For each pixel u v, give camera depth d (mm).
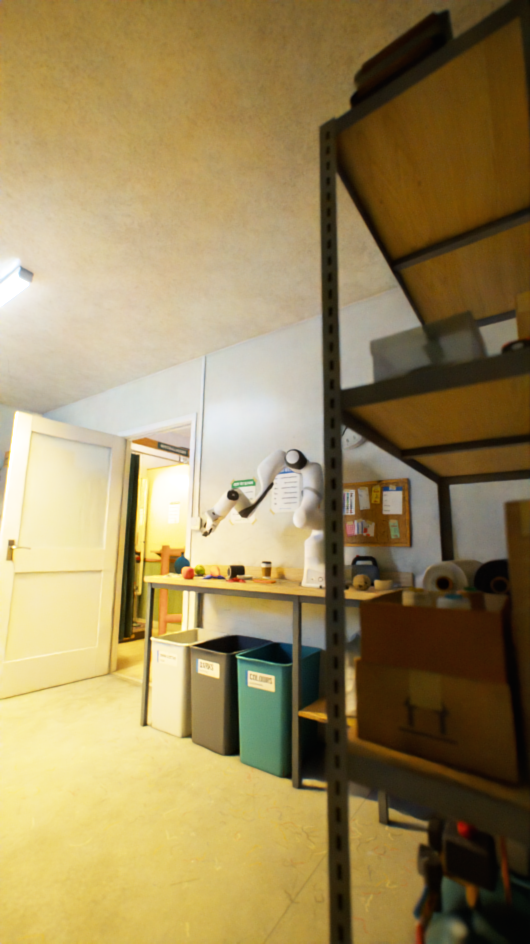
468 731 596
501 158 931
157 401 3449
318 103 1376
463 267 1286
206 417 3077
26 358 3265
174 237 1974
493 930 686
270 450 2685
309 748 2040
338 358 759
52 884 1256
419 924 646
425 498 2074
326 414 756
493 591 936
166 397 3388
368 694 686
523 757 633
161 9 1152
